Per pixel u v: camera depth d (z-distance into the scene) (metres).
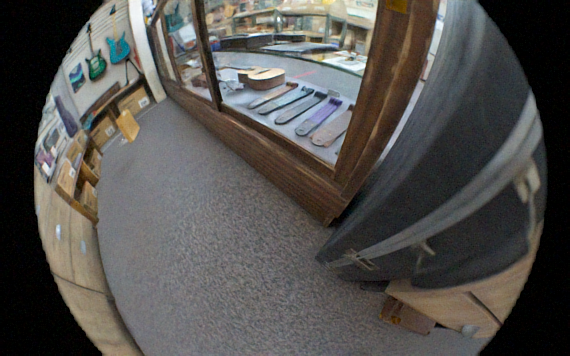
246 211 0.614
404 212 0.113
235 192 0.662
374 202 0.173
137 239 0.490
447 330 0.209
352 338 0.328
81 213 0.328
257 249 0.531
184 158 0.777
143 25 0.501
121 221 0.524
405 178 0.102
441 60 0.101
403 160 0.142
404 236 0.127
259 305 0.414
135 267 0.410
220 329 0.343
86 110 0.551
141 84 1.253
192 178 0.700
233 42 0.342
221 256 0.506
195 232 0.551
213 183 0.686
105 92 0.716
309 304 0.420
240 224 0.582
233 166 0.743
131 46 0.734
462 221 0.068
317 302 0.423
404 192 0.103
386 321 0.313
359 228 0.184
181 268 0.459
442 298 0.102
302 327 0.370
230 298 0.420
